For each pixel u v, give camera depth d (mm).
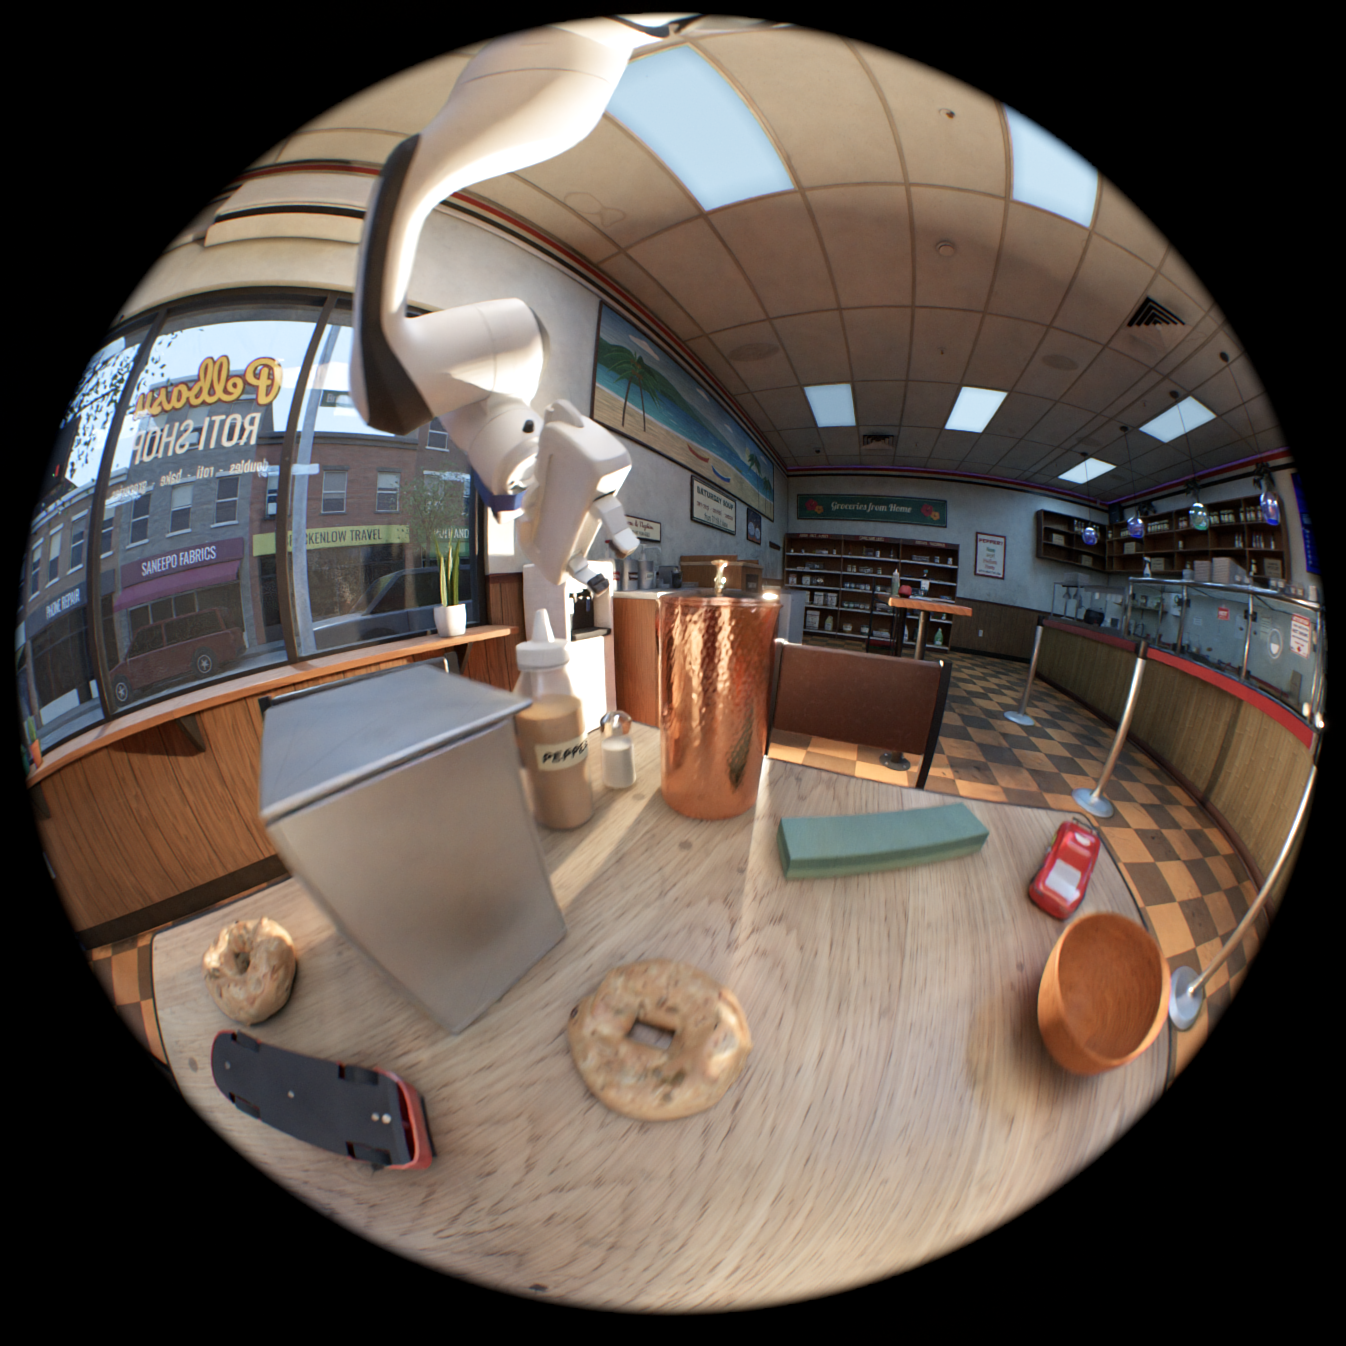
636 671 1757
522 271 918
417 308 666
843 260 986
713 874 232
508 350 178
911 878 197
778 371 2607
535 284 1019
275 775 59
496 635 1274
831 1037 96
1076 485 2492
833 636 5690
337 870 62
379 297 75
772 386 2930
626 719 333
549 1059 88
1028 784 1175
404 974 74
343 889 62
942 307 1058
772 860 243
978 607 4414
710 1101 64
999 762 1447
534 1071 79
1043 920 107
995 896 150
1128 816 594
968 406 2185
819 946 158
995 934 120
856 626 5765
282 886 122
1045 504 3186
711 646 254
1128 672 1293
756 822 292
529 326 174
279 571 631
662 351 2042
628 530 260
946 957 121
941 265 680
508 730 131
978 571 4272
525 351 189
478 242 635
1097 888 96
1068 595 2660
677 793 304
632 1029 112
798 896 203
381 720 109
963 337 1259
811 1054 88
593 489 219
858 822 245
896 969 127
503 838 129
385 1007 84
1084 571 2978
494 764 125
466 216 468
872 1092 56
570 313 1282
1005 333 949
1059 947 59
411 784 91
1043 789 1093
